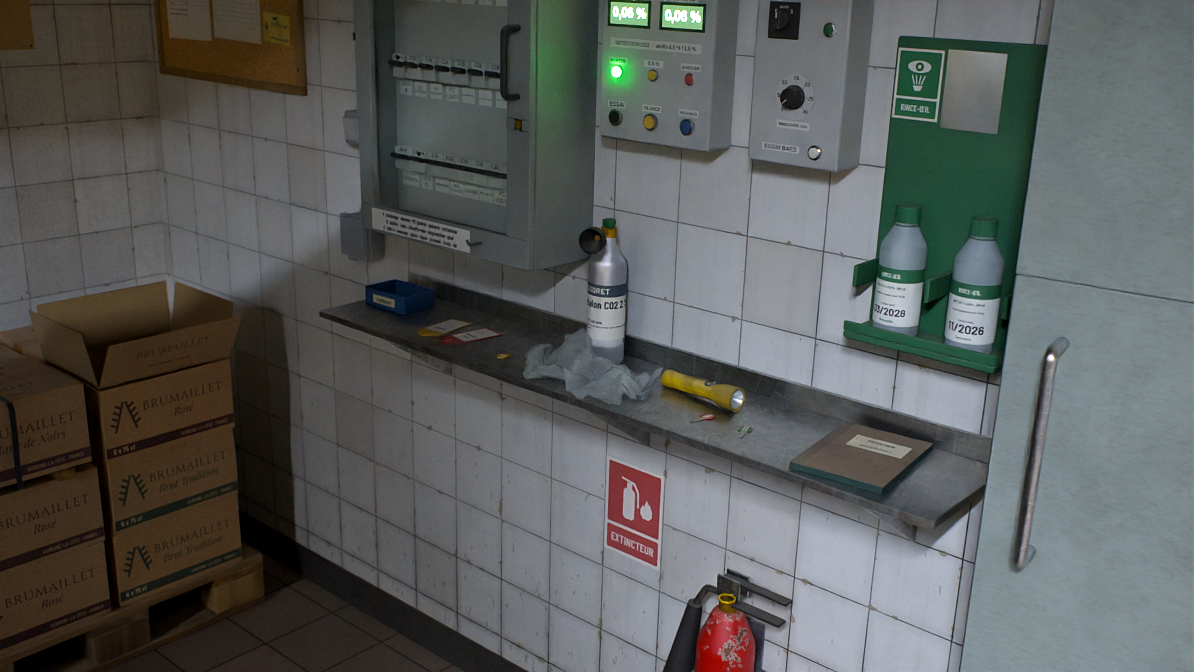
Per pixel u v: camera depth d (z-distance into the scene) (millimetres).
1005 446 1586
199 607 3078
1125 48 1385
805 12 1788
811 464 1766
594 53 2168
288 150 2898
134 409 2740
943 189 1772
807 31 1793
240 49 2926
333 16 2668
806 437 1899
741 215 2038
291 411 3147
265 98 2916
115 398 2698
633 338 2252
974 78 1703
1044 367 1472
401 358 2774
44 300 3186
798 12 1792
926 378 1868
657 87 2012
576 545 2505
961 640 1928
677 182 2116
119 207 3288
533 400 2497
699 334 2157
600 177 2236
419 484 2833
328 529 3151
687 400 2046
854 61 1778
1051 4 1618
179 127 3217
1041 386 1480
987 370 1690
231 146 3064
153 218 3373
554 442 2482
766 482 2127
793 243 1980
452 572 2821
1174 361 1435
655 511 2327
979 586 1656
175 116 3218
